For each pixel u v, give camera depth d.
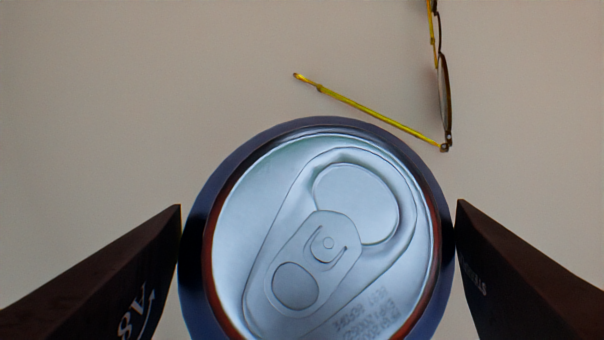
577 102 0.272
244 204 0.103
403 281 0.103
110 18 0.237
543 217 0.240
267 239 0.102
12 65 0.218
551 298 0.083
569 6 0.301
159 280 0.099
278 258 0.099
